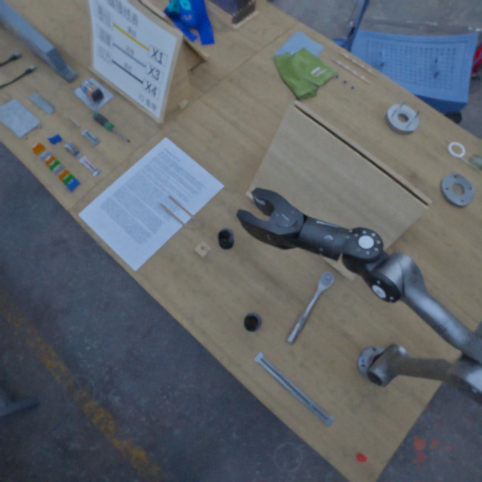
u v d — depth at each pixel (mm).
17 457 1562
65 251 1874
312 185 945
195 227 1075
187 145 1167
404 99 1252
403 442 1599
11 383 1653
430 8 2496
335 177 891
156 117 1176
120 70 1172
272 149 965
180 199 1103
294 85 1224
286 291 1017
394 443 890
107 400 1641
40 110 1212
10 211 1944
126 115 1204
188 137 1177
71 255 1867
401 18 2481
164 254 1046
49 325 1747
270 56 1302
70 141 1169
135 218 1080
